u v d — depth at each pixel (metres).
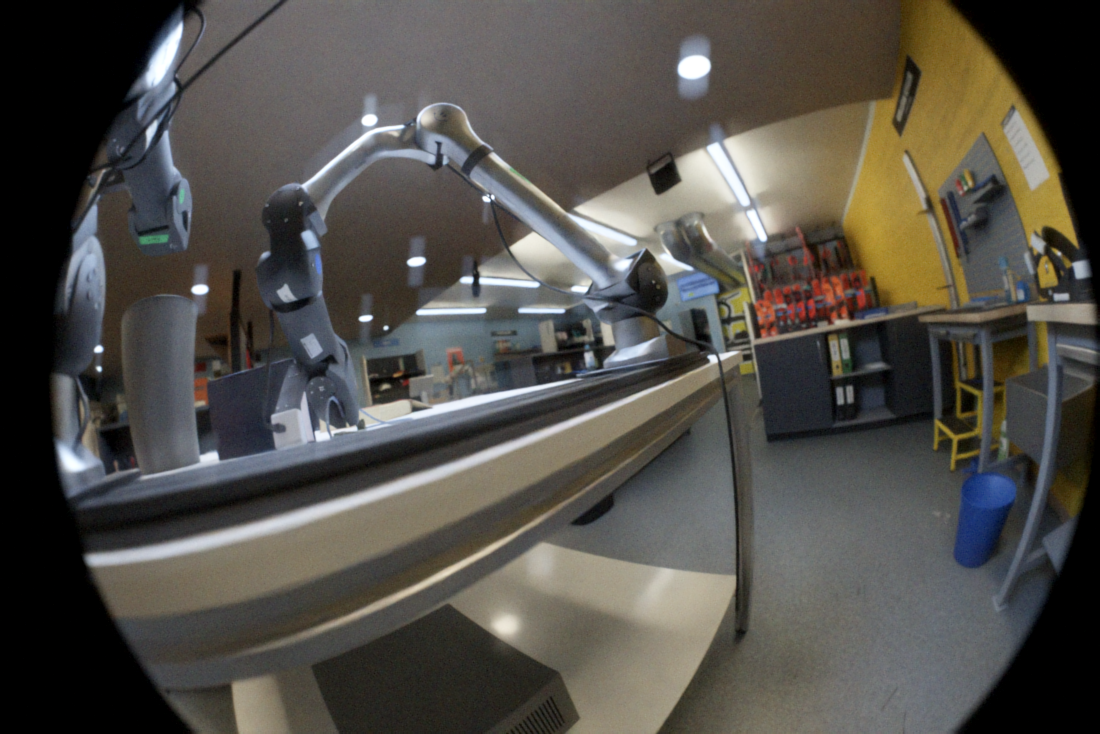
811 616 0.657
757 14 0.663
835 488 1.358
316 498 0.100
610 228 3.884
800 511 1.305
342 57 0.633
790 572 0.920
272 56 0.398
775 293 3.609
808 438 2.215
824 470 1.607
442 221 2.402
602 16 0.794
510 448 0.173
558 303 7.966
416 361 6.408
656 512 1.812
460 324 7.410
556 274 5.502
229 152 0.689
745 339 7.132
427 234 2.543
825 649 0.498
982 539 0.309
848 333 2.159
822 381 2.073
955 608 0.257
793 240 4.099
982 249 0.629
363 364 5.210
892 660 0.298
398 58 0.784
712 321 7.280
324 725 0.247
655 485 2.236
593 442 0.229
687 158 2.424
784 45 0.821
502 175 0.361
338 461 0.111
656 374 0.361
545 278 5.609
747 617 0.712
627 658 0.572
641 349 0.403
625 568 0.984
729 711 0.443
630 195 3.071
